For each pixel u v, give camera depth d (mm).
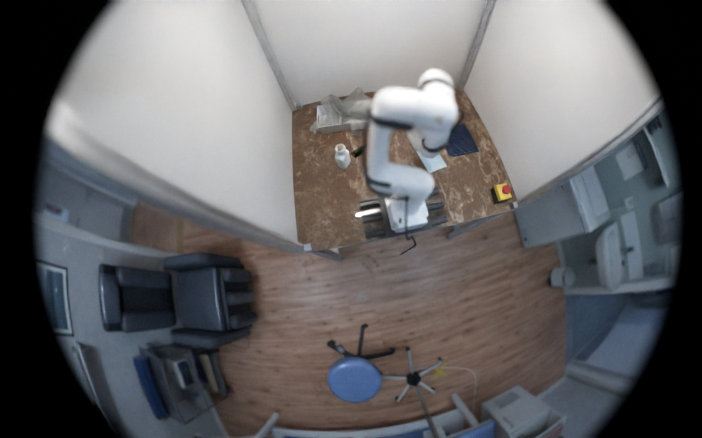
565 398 699
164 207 198
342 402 1305
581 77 253
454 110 334
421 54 764
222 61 342
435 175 828
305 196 843
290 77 800
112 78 79
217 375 1299
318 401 1315
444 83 339
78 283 394
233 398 1308
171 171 220
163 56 160
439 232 1668
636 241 481
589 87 240
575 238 1231
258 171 541
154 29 114
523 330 1328
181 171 243
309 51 688
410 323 1482
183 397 925
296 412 1277
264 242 495
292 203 811
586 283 1048
